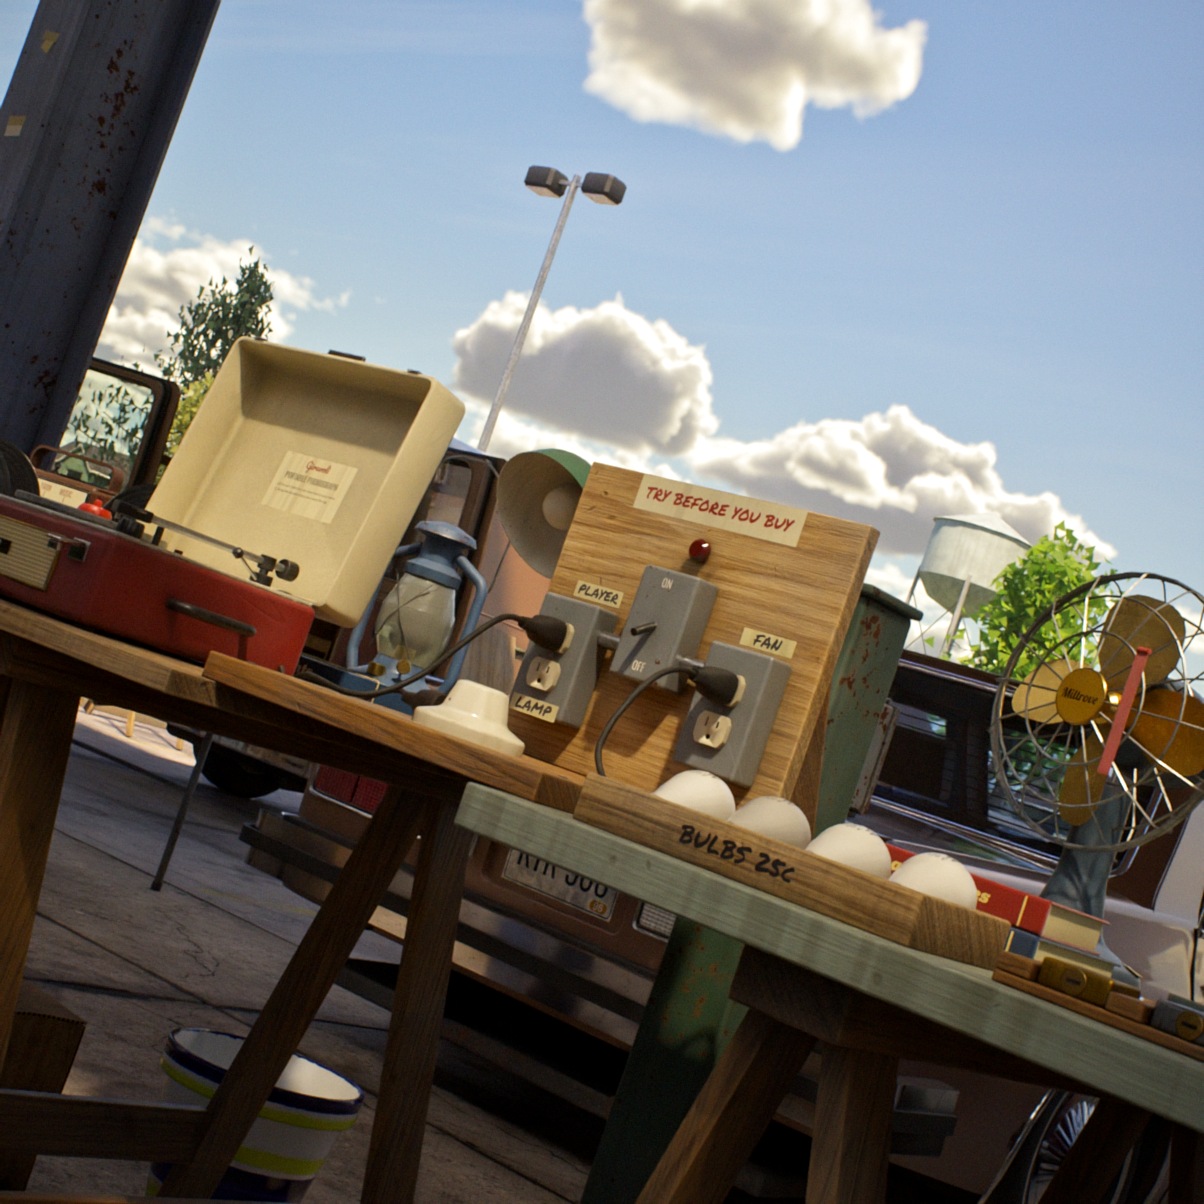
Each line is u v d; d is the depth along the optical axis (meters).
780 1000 1.378
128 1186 3.059
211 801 9.599
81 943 4.870
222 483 2.451
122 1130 2.430
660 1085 2.126
